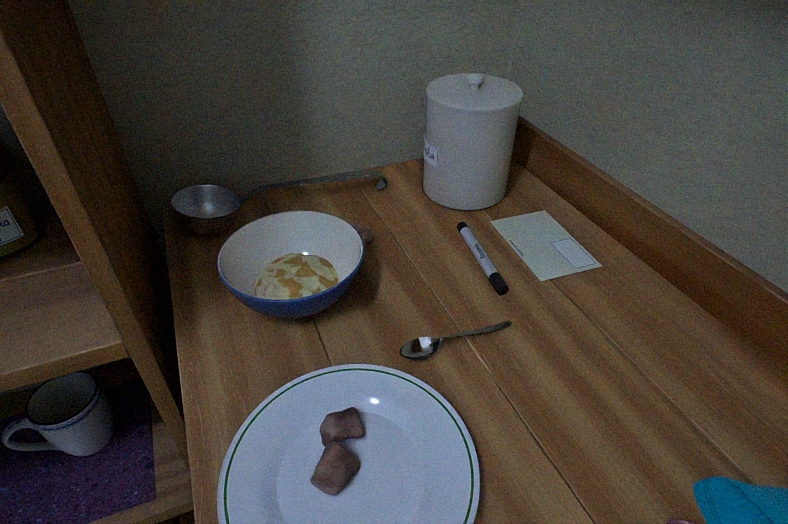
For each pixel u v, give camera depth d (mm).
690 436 447
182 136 681
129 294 468
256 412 443
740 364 511
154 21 590
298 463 420
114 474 706
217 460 428
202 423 456
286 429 437
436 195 733
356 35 692
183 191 685
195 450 435
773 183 481
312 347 527
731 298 535
